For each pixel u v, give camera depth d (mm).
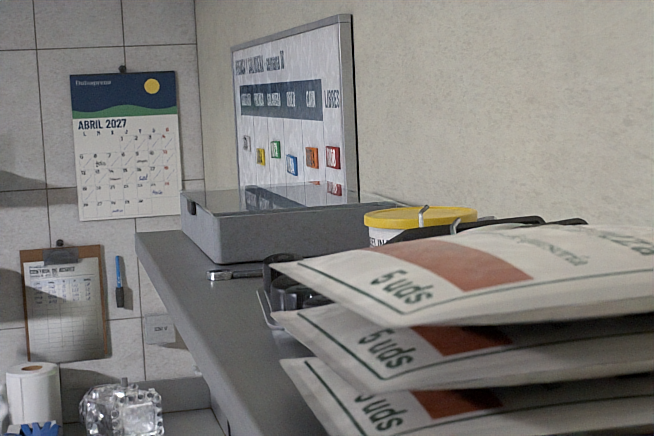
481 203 1188
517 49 1069
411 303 504
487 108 1153
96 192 3330
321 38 1757
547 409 537
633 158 869
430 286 521
